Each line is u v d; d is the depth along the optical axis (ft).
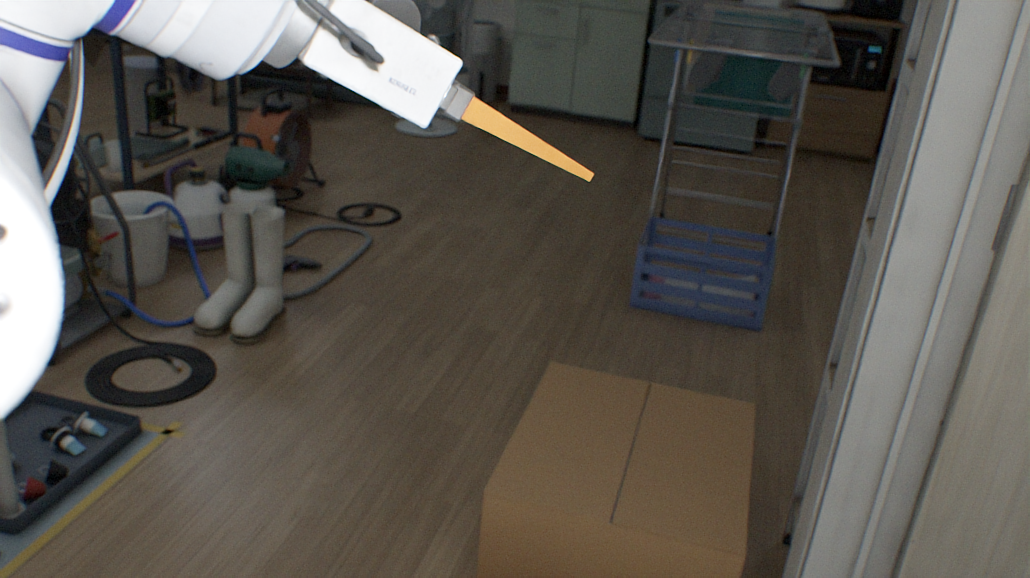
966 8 3.667
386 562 6.411
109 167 11.766
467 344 9.484
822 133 17.452
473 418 8.202
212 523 6.636
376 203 13.224
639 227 13.185
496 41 19.220
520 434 6.605
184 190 10.949
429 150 15.949
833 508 4.683
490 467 7.543
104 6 1.197
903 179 4.039
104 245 9.825
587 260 11.867
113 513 6.646
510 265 11.508
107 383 8.173
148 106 13.118
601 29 17.729
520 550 6.047
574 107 18.458
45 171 1.321
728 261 10.113
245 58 1.294
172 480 7.050
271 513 6.791
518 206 13.603
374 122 17.395
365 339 9.405
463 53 18.487
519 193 14.168
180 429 7.680
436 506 7.022
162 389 8.151
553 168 15.550
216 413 7.944
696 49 9.237
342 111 17.972
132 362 8.613
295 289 10.363
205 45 1.271
